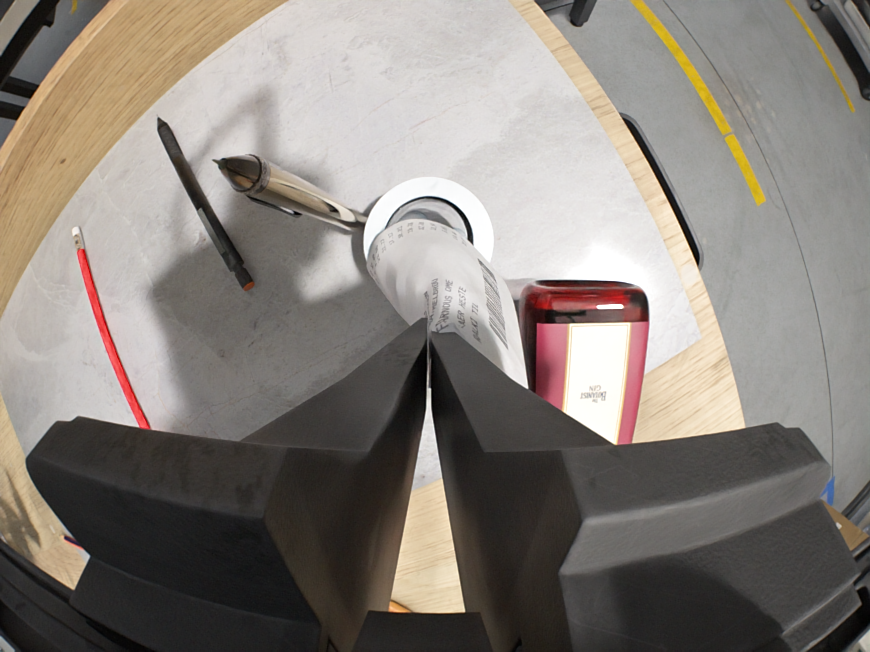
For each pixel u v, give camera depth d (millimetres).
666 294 187
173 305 214
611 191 184
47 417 244
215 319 212
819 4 600
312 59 188
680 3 807
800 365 918
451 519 72
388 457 56
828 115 776
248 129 196
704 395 194
